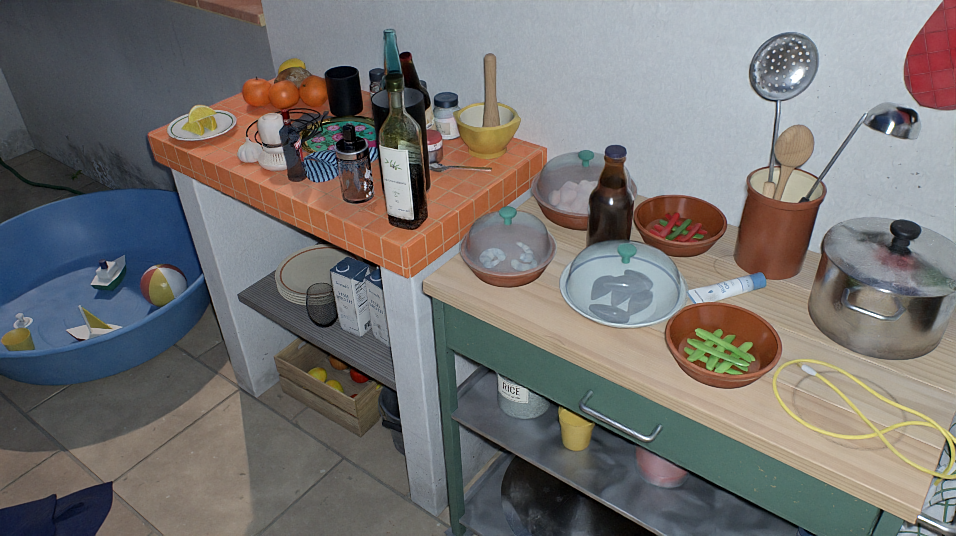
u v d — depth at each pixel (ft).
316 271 6.791
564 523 5.447
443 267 4.419
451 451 5.171
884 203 4.203
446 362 4.658
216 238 6.363
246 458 6.864
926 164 3.967
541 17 4.979
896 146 4.015
